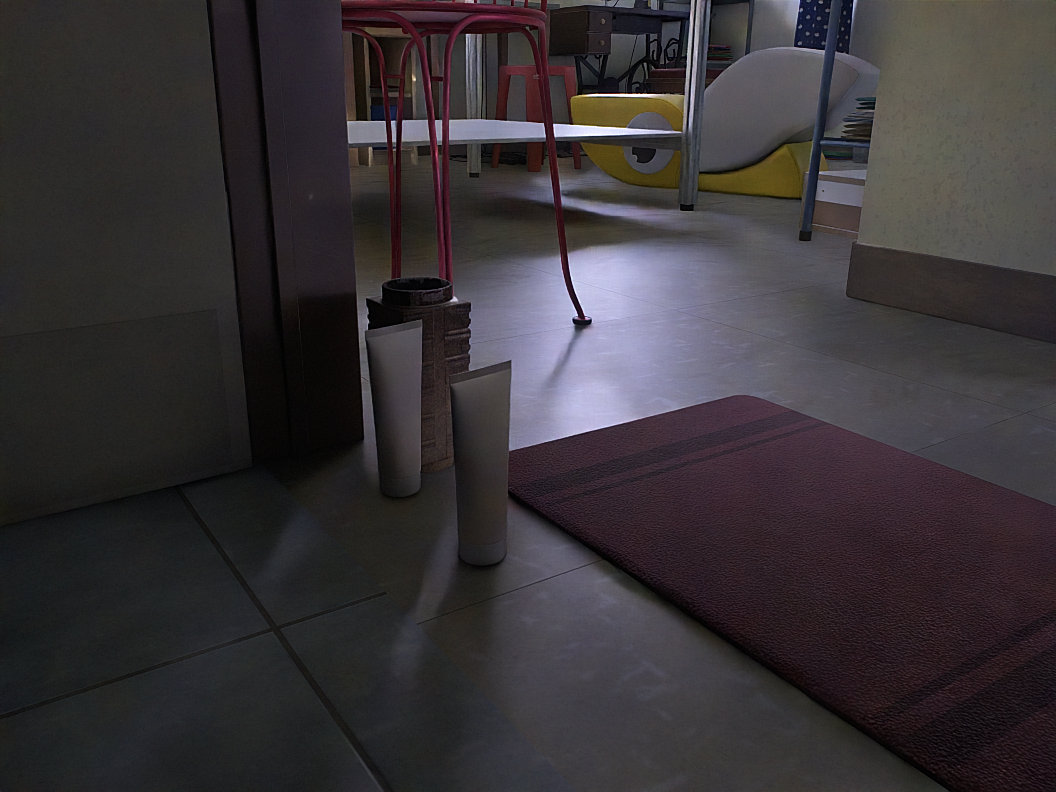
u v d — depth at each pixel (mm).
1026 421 1036
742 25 5493
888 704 545
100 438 771
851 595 662
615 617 646
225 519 775
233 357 821
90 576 685
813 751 517
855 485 846
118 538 742
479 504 692
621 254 2046
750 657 602
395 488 825
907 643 606
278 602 652
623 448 928
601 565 716
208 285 790
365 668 579
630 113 3361
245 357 865
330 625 625
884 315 1516
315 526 764
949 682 566
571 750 517
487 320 1461
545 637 622
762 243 2207
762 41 5389
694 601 653
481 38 4866
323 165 854
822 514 788
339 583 677
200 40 731
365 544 746
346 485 855
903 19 1473
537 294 1646
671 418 1013
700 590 667
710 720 542
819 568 699
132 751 506
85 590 666
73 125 695
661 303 1586
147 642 604
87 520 772
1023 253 1378
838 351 1306
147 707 542
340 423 942
